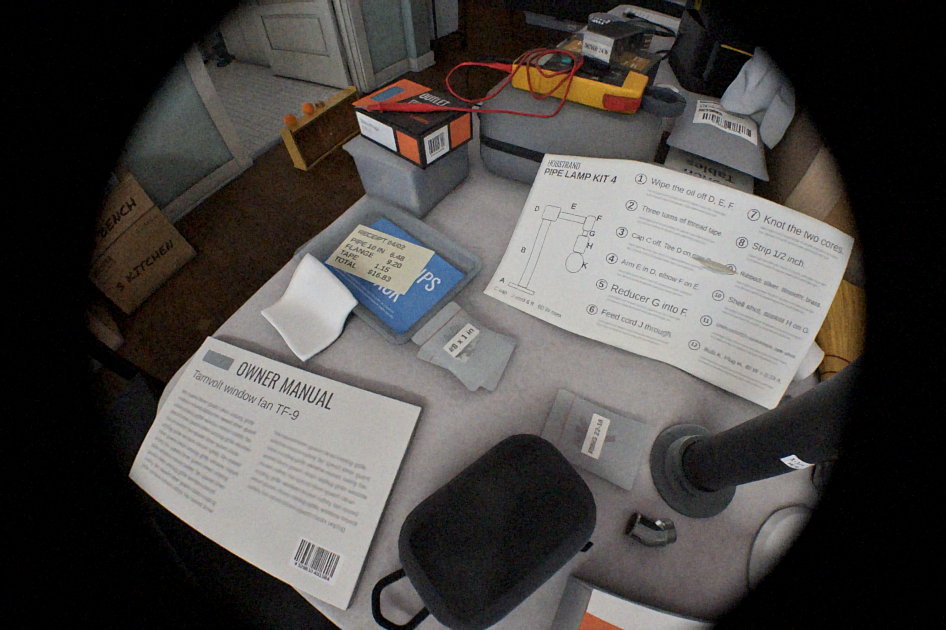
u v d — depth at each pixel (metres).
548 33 2.870
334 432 0.309
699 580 0.245
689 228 0.312
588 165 0.360
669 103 0.367
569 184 0.371
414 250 0.434
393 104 0.376
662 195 0.316
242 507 0.272
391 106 0.376
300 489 0.282
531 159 0.452
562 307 0.365
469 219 0.471
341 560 0.253
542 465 0.256
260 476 0.287
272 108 2.187
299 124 1.619
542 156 0.441
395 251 0.434
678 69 0.724
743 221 0.297
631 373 0.348
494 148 0.467
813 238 0.266
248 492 0.279
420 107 0.376
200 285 1.356
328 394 0.329
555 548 0.226
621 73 0.388
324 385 0.333
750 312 0.305
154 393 0.880
